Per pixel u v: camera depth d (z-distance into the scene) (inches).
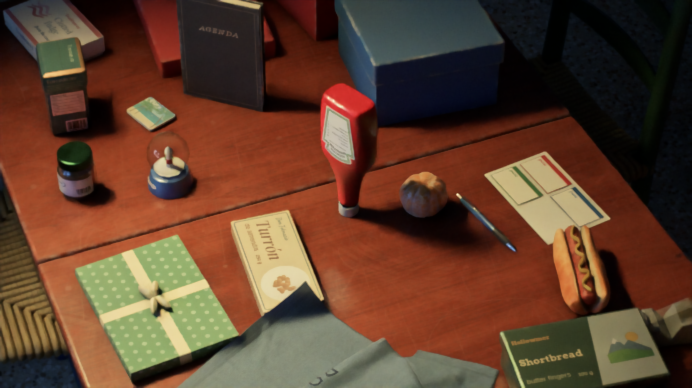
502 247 89.64
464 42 95.69
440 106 97.84
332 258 88.98
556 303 86.40
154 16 103.67
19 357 100.00
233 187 93.34
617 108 146.31
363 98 86.34
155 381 82.20
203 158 95.25
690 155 141.43
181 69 100.92
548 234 90.38
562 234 87.98
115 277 86.70
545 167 94.55
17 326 101.59
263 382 82.07
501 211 91.85
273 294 85.69
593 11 116.06
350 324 85.26
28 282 104.29
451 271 88.23
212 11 94.67
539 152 95.71
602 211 91.80
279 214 90.36
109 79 100.91
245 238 88.90
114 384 82.02
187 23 95.95
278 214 90.36
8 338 100.40
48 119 97.96
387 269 88.35
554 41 120.61
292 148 95.94
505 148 95.98
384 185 93.49
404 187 90.58
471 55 95.62
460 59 95.57
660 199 137.09
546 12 157.44
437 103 97.61
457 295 86.86
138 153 95.58
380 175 94.14
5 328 101.11
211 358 83.10
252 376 82.38
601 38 154.31
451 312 85.92
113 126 97.46
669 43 106.85
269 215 90.30
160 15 103.75
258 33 94.53
